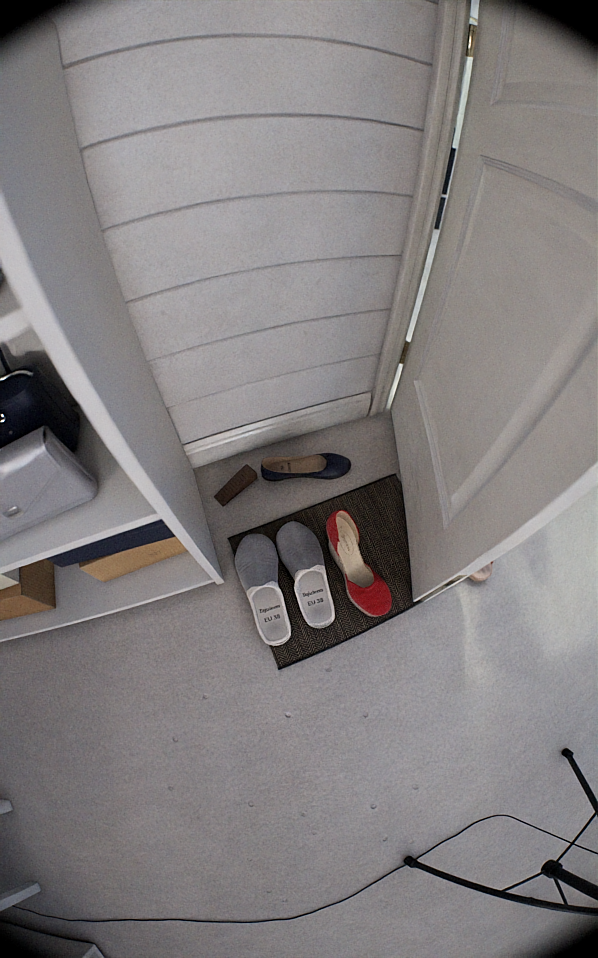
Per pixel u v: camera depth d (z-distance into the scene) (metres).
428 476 0.678
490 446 0.429
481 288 0.414
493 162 0.285
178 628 0.695
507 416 0.382
